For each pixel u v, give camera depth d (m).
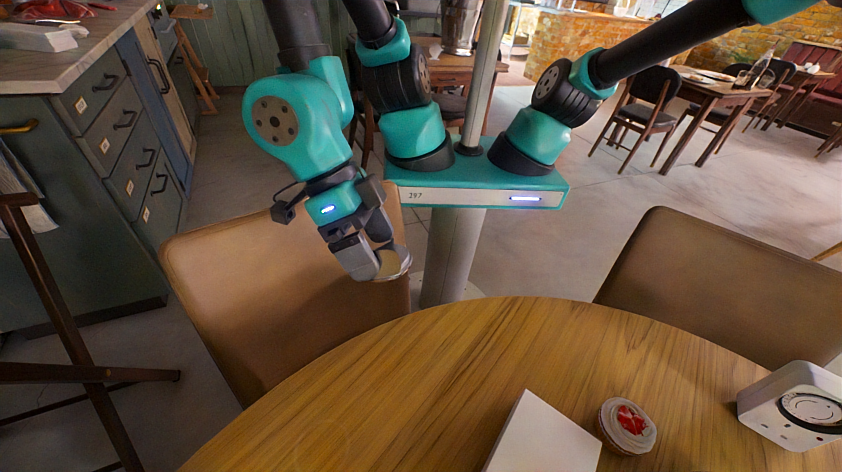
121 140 1.082
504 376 0.477
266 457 0.369
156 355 1.156
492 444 0.406
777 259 0.661
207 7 2.705
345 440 0.390
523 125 0.784
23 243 0.628
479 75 0.751
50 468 0.889
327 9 3.083
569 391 0.470
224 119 2.703
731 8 0.430
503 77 4.980
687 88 2.551
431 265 1.086
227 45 2.917
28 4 1.191
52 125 0.810
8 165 0.771
